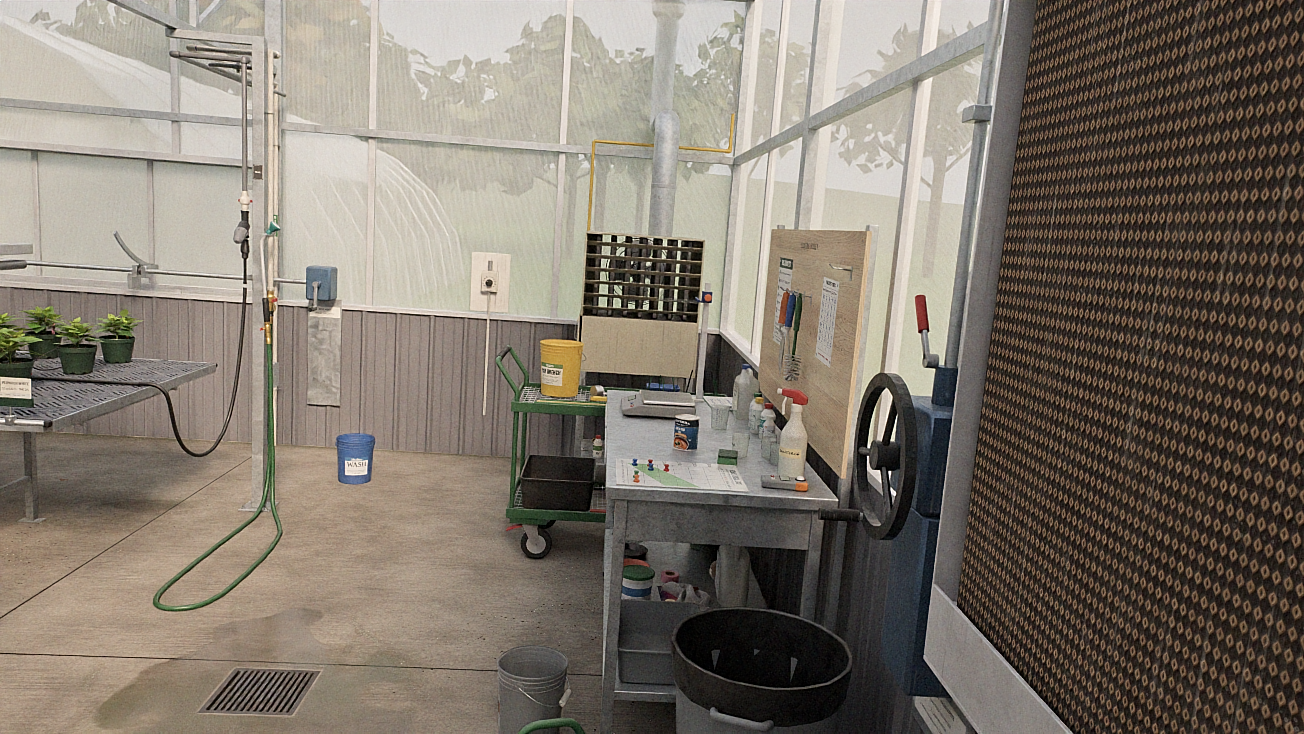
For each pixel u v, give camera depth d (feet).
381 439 20.858
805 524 9.090
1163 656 3.353
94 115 19.607
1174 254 3.430
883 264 9.341
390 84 19.748
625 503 8.948
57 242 20.216
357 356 20.538
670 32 19.820
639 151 20.033
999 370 4.837
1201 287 3.266
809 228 12.863
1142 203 3.654
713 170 20.319
